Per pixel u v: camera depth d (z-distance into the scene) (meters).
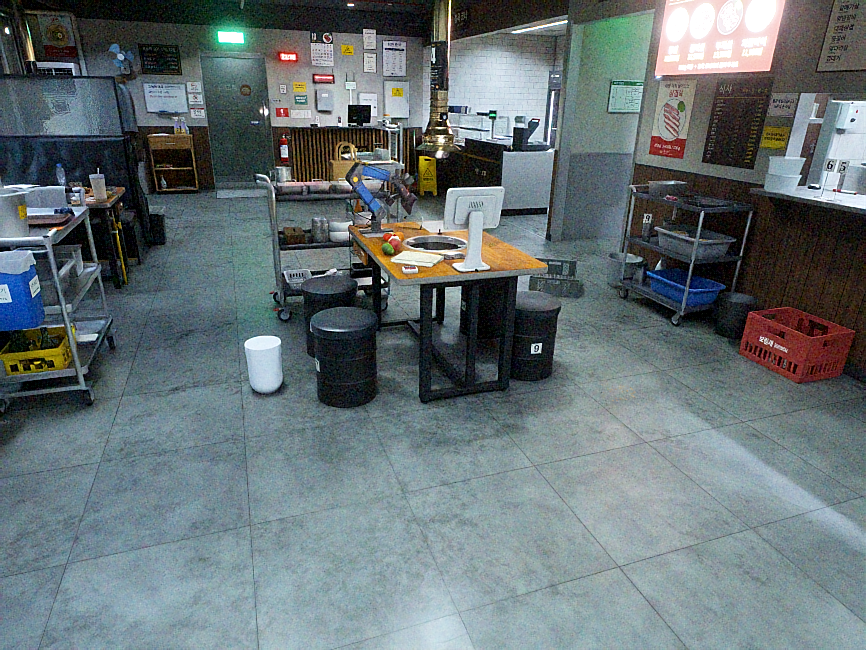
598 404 2.968
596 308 4.340
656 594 1.830
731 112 3.915
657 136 4.612
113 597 1.778
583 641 1.666
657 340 3.781
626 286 4.463
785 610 1.782
